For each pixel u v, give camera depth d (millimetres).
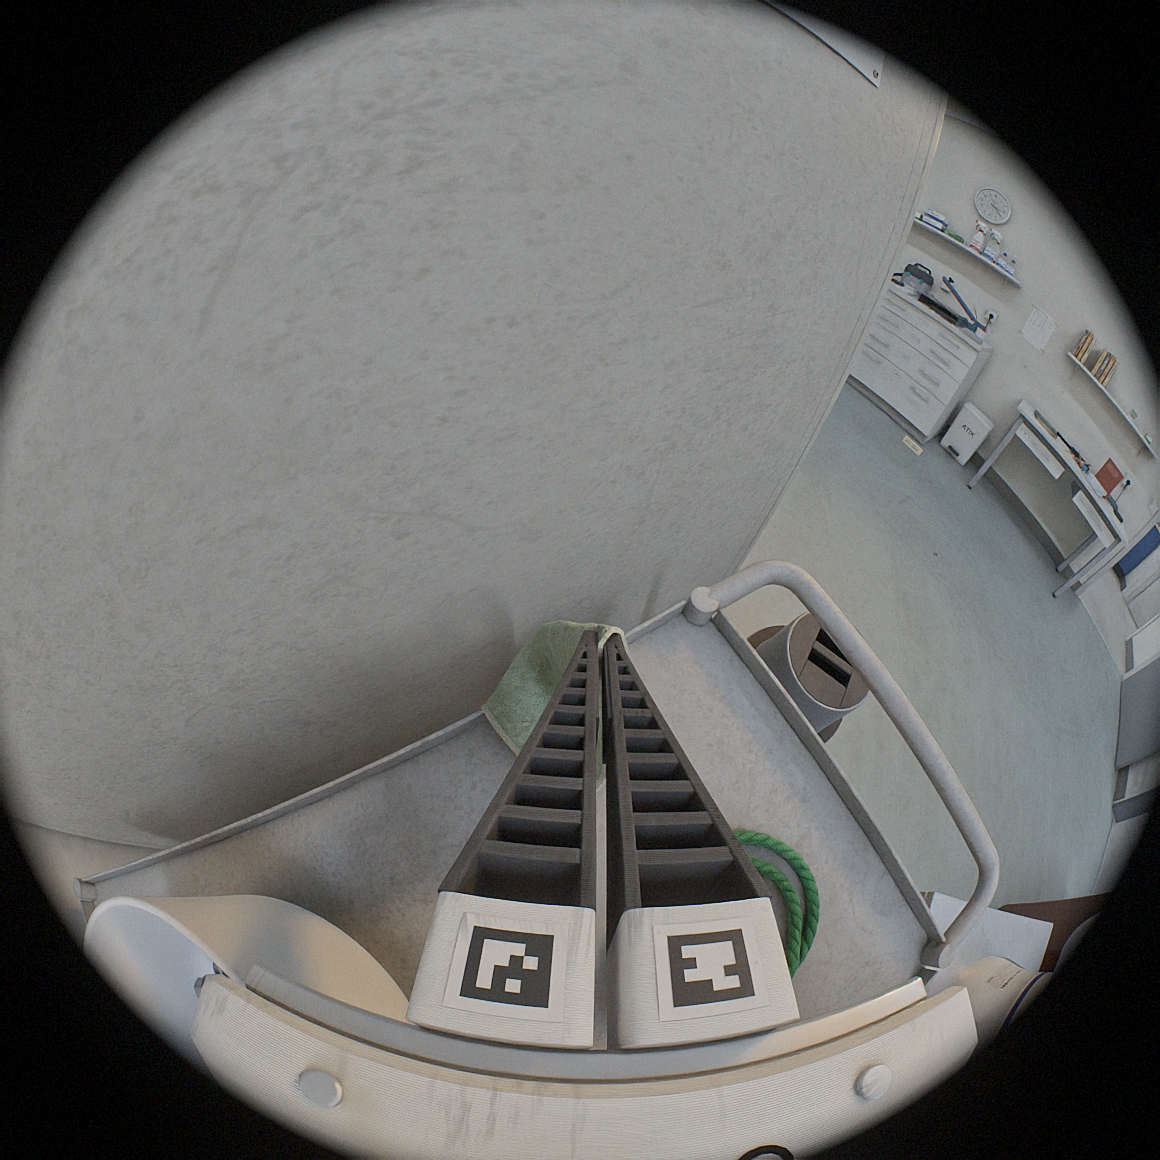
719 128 112
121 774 209
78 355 54
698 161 130
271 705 295
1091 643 1304
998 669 1222
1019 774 942
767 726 289
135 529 122
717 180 143
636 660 316
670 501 408
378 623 303
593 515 353
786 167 141
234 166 50
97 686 147
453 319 158
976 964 186
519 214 129
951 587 1460
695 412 311
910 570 1493
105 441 86
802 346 306
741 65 75
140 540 128
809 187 158
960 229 1219
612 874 66
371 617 292
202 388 109
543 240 145
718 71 79
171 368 92
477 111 79
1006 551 1658
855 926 194
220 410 122
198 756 276
